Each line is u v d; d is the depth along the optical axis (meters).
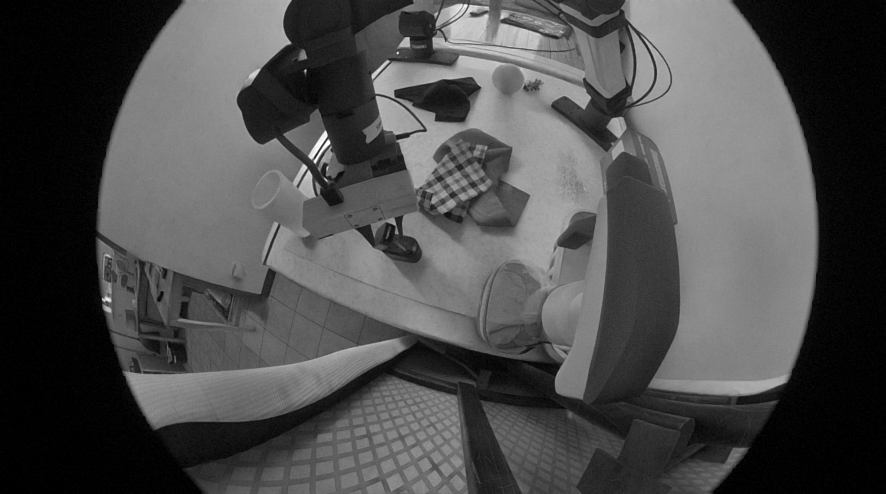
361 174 0.168
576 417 0.181
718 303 0.182
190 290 0.885
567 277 0.307
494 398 0.219
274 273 1.219
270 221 1.119
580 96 0.459
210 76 0.345
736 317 0.129
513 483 0.056
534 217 0.340
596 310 0.066
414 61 0.485
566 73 0.490
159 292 0.367
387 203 0.151
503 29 0.586
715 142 0.208
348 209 0.145
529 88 0.453
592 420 0.090
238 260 0.887
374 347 0.183
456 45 0.519
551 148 0.388
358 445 0.077
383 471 0.061
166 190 0.328
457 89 0.405
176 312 0.422
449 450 0.099
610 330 0.054
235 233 0.841
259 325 1.103
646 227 0.054
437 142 0.385
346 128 0.167
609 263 0.064
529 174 0.366
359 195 0.150
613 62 0.208
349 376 0.113
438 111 0.410
